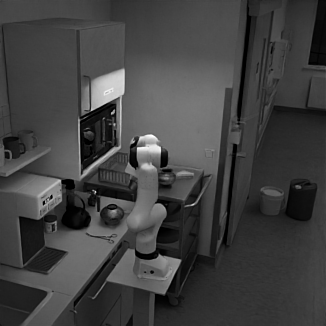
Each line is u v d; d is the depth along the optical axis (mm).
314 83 8752
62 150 2411
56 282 2217
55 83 2287
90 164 2618
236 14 3180
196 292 3609
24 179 2285
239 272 3890
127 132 3763
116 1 3418
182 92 3497
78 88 2257
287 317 3380
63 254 2419
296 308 3480
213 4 3206
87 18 3124
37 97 2348
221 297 3564
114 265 2619
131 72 3573
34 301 2195
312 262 4084
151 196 2320
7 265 2330
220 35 3263
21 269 2303
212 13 3229
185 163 3692
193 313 3375
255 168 6174
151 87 3563
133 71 3565
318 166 6352
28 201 2134
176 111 3565
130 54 3525
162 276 2460
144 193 2311
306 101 9006
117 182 3248
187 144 3630
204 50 3335
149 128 3688
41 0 2568
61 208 2940
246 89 3724
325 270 3975
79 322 2289
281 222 4765
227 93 3388
